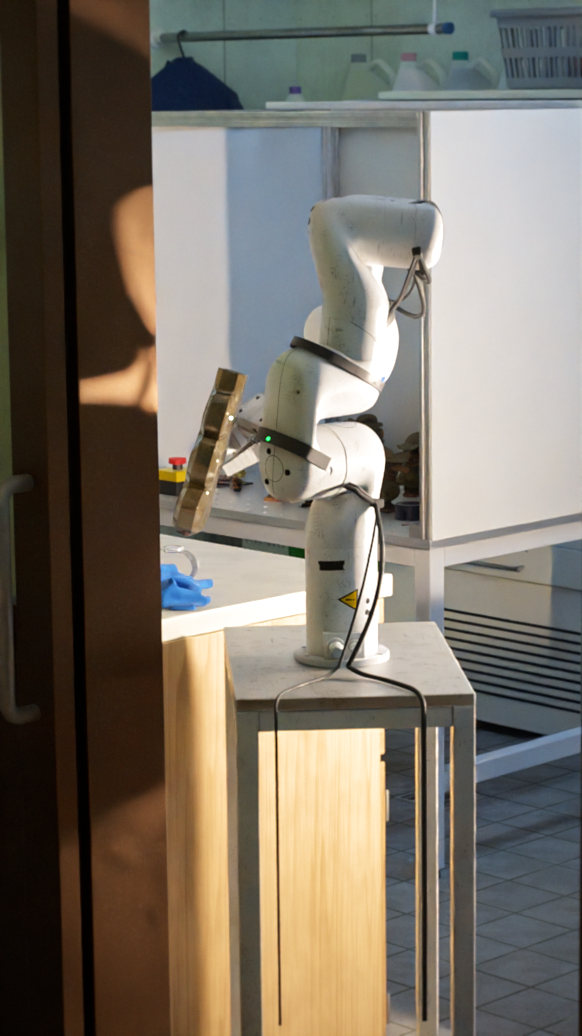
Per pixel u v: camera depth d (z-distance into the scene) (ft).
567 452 17.710
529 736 21.125
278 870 10.628
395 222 10.973
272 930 12.651
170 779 12.072
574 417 17.722
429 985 12.280
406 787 19.624
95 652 11.011
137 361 10.995
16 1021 11.457
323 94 25.943
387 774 20.014
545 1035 14.451
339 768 12.854
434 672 11.037
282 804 12.603
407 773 20.022
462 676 10.955
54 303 10.667
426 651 11.449
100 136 10.721
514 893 17.011
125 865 11.263
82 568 10.919
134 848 11.289
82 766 11.085
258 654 11.430
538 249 17.267
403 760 20.411
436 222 10.999
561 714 20.610
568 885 17.166
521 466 17.386
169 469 18.931
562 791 19.455
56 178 10.602
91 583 10.954
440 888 17.140
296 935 12.772
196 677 12.116
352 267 10.855
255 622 12.344
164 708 11.997
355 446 11.055
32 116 10.532
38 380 10.714
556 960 15.692
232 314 19.649
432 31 22.198
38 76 10.481
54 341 10.689
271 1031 12.725
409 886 17.191
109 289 10.845
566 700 20.550
